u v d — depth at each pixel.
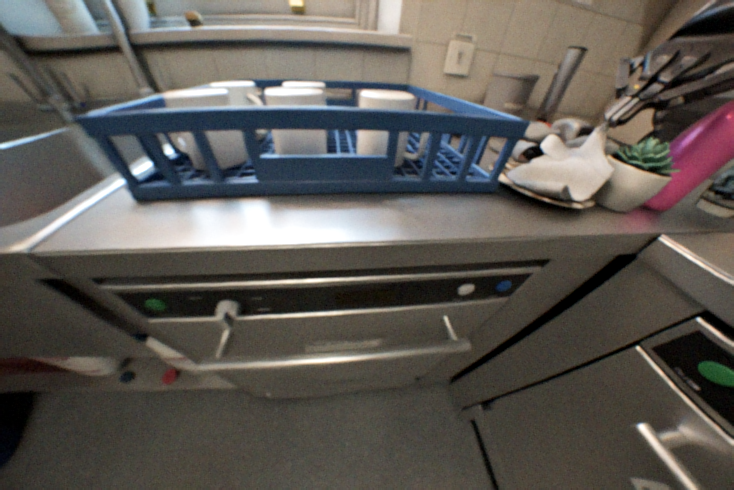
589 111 0.721
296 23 0.596
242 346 0.364
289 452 0.668
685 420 0.214
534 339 0.455
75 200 0.228
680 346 0.221
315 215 0.226
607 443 0.292
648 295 0.259
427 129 0.219
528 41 0.566
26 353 0.336
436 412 0.774
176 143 0.288
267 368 0.280
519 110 0.538
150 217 0.211
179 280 0.233
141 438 0.653
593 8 0.508
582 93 0.675
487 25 0.538
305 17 0.594
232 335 0.318
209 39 0.492
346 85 0.565
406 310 0.320
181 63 0.536
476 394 0.664
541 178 0.280
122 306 0.275
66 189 0.517
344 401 0.793
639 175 0.234
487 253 0.230
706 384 0.200
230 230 0.201
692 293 0.210
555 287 0.340
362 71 0.601
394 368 0.572
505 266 0.275
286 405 0.772
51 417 0.660
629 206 0.259
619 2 0.498
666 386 0.232
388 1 0.535
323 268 0.221
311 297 0.265
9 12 0.433
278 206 0.236
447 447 0.692
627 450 0.266
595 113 0.727
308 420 0.741
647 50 0.568
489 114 0.277
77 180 0.545
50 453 0.593
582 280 0.334
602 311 0.319
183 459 0.627
